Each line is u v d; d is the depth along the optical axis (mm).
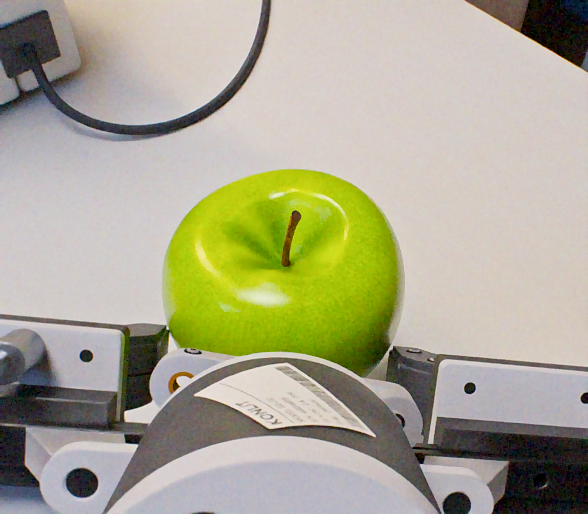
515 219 394
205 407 114
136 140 403
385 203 392
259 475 88
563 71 476
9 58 382
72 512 137
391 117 434
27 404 151
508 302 360
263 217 230
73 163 389
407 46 477
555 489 167
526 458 166
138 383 211
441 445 164
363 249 219
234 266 211
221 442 96
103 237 361
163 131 405
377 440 108
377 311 218
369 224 224
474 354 340
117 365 160
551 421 175
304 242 231
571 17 1856
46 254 352
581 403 175
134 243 361
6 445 150
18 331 153
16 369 145
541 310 359
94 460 136
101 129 392
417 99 446
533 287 367
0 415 151
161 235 365
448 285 363
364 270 216
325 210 227
